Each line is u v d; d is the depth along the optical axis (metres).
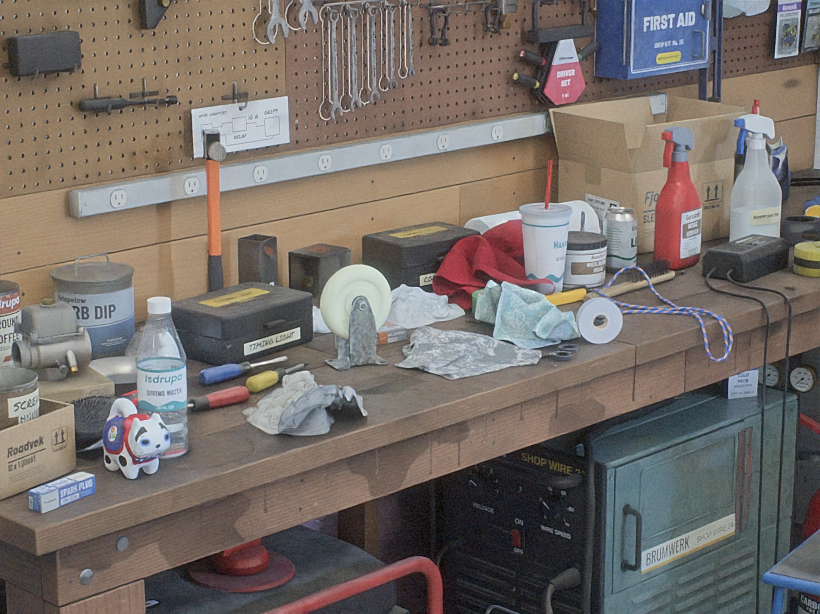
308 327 3.336
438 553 3.799
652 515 3.681
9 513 2.547
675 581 3.777
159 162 3.440
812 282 3.760
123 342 3.229
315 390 2.812
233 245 3.597
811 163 4.914
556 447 3.648
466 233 3.723
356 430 2.882
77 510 2.558
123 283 3.210
